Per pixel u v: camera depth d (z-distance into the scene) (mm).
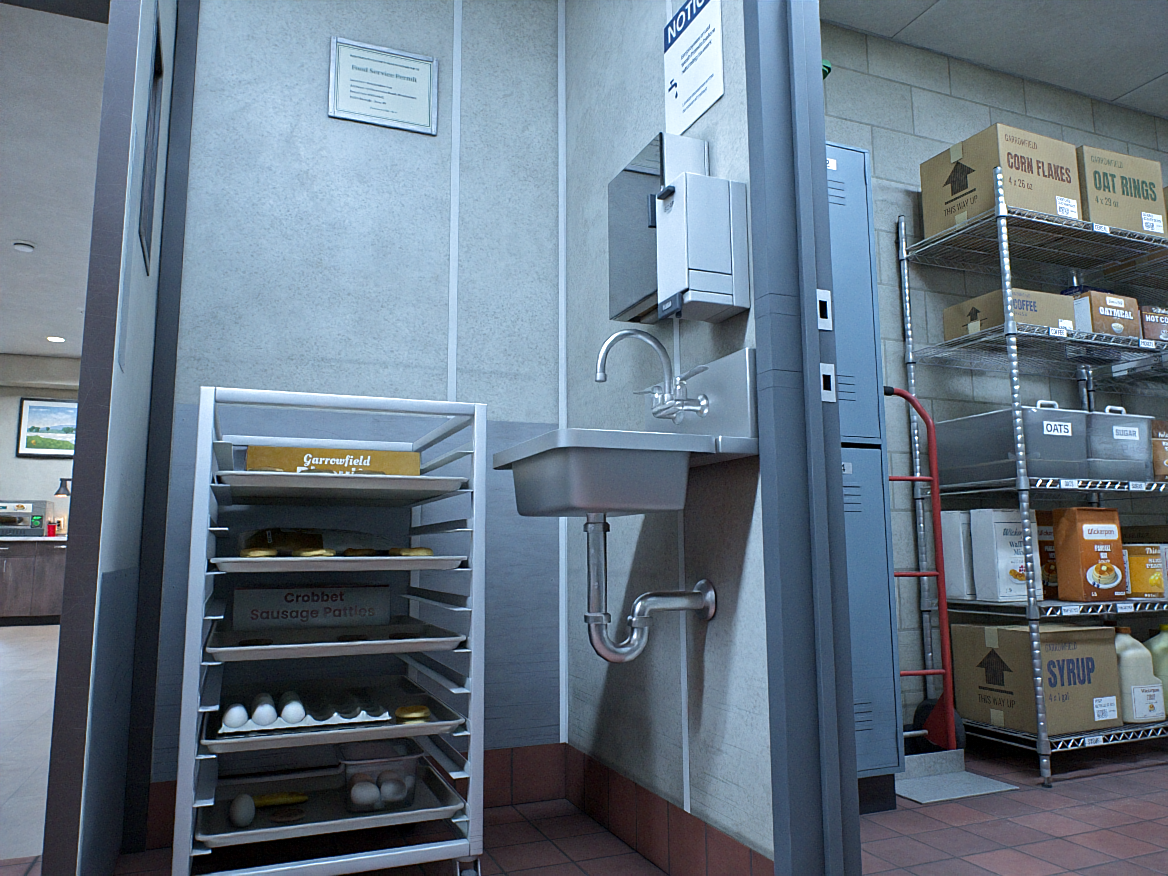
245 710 1485
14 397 8909
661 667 1855
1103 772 2560
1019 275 3310
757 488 1543
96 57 3535
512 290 2482
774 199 1550
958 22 3111
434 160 2443
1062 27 3144
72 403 9082
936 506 2678
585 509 1464
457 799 1596
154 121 1811
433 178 2435
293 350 2222
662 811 1812
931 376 3063
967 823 2095
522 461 1668
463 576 2310
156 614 2008
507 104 2557
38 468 8906
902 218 3053
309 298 2255
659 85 2003
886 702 2211
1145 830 2030
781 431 1487
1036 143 2801
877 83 3157
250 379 2171
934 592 2934
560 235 2564
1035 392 3257
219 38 2256
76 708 1204
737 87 1674
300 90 2321
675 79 1917
